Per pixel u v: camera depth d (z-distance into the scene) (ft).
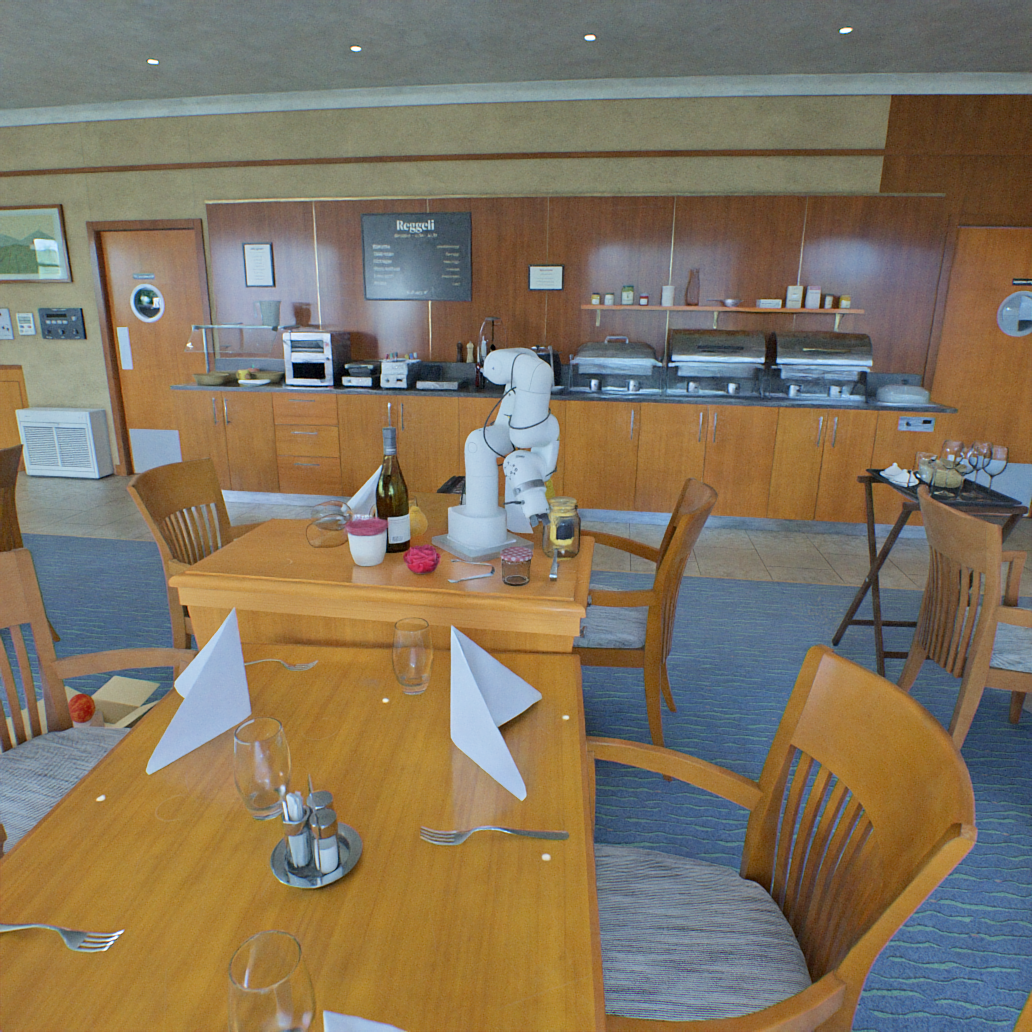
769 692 8.924
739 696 8.826
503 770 3.444
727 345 14.977
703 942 3.500
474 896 2.744
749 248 15.968
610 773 7.318
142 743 3.682
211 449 17.001
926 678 9.283
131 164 17.608
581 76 15.074
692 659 9.772
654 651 6.940
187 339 18.889
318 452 16.596
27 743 5.058
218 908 2.661
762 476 15.184
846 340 14.715
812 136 15.183
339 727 3.863
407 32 12.742
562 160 16.092
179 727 3.588
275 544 5.727
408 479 16.443
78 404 19.754
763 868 3.976
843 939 3.158
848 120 14.989
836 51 13.266
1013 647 6.714
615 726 8.161
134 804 3.220
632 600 6.676
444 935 2.566
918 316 15.820
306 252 17.523
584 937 2.564
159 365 19.226
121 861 2.878
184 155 17.347
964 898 5.708
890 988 4.925
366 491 7.597
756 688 9.019
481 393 15.530
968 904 5.647
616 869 3.978
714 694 8.870
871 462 14.753
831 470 14.925
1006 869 6.010
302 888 2.758
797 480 15.093
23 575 5.146
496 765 3.482
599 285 16.695
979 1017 4.696
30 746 5.008
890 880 2.752
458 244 16.886
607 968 3.355
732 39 12.837
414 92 15.982
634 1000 3.194
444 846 3.005
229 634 3.753
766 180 15.568
